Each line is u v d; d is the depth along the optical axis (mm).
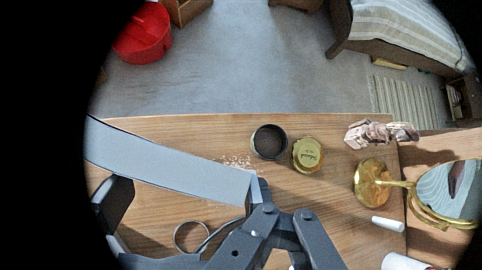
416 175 425
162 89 918
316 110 1280
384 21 950
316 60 1328
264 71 1158
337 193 373
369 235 396
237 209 295
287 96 1203
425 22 1114
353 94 1433
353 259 373
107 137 76
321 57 1350
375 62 1547
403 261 368
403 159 457
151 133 257
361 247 384
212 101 1016
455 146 336
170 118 270
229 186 97
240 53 1108
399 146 466
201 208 274
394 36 1081
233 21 1111
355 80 1459
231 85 1067
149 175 82
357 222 386
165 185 85
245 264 54
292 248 87
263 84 1146
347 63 1447
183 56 974
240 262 55
